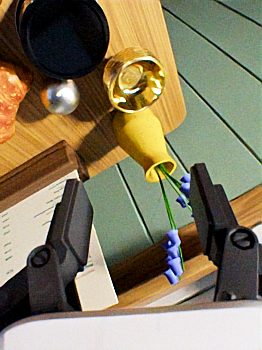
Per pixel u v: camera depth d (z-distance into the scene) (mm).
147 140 280
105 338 62
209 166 403
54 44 190
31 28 174
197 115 460
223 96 458
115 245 399
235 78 468
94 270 252
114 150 391
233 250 83
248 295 71
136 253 377
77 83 271
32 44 183
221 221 90
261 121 404
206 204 99
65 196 114
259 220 337
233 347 56
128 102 276
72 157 318
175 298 376
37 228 304
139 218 406
